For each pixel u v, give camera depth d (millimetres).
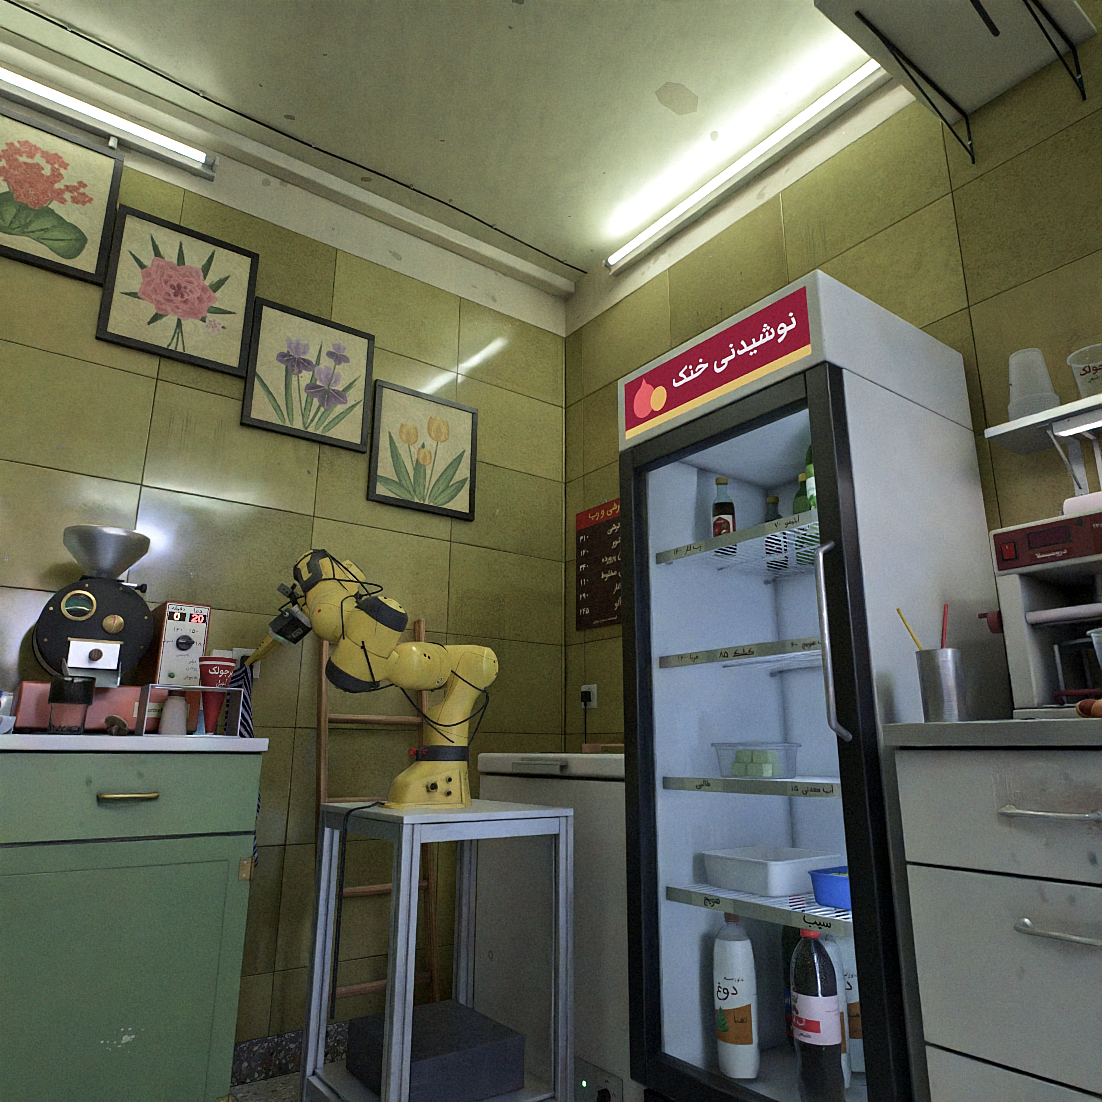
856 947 1257
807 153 2392
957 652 1276
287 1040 2145
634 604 1816
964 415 1797
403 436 2733
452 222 2963
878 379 1590
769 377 1592
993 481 1787
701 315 2663
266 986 2142
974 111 1968
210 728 1741
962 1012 1120
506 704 2783
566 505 3131
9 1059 1392
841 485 1427
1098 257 1681
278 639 2072
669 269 2839
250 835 1705
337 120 2488
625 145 2582
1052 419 1553
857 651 1350
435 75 2320
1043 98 1832
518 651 2859
